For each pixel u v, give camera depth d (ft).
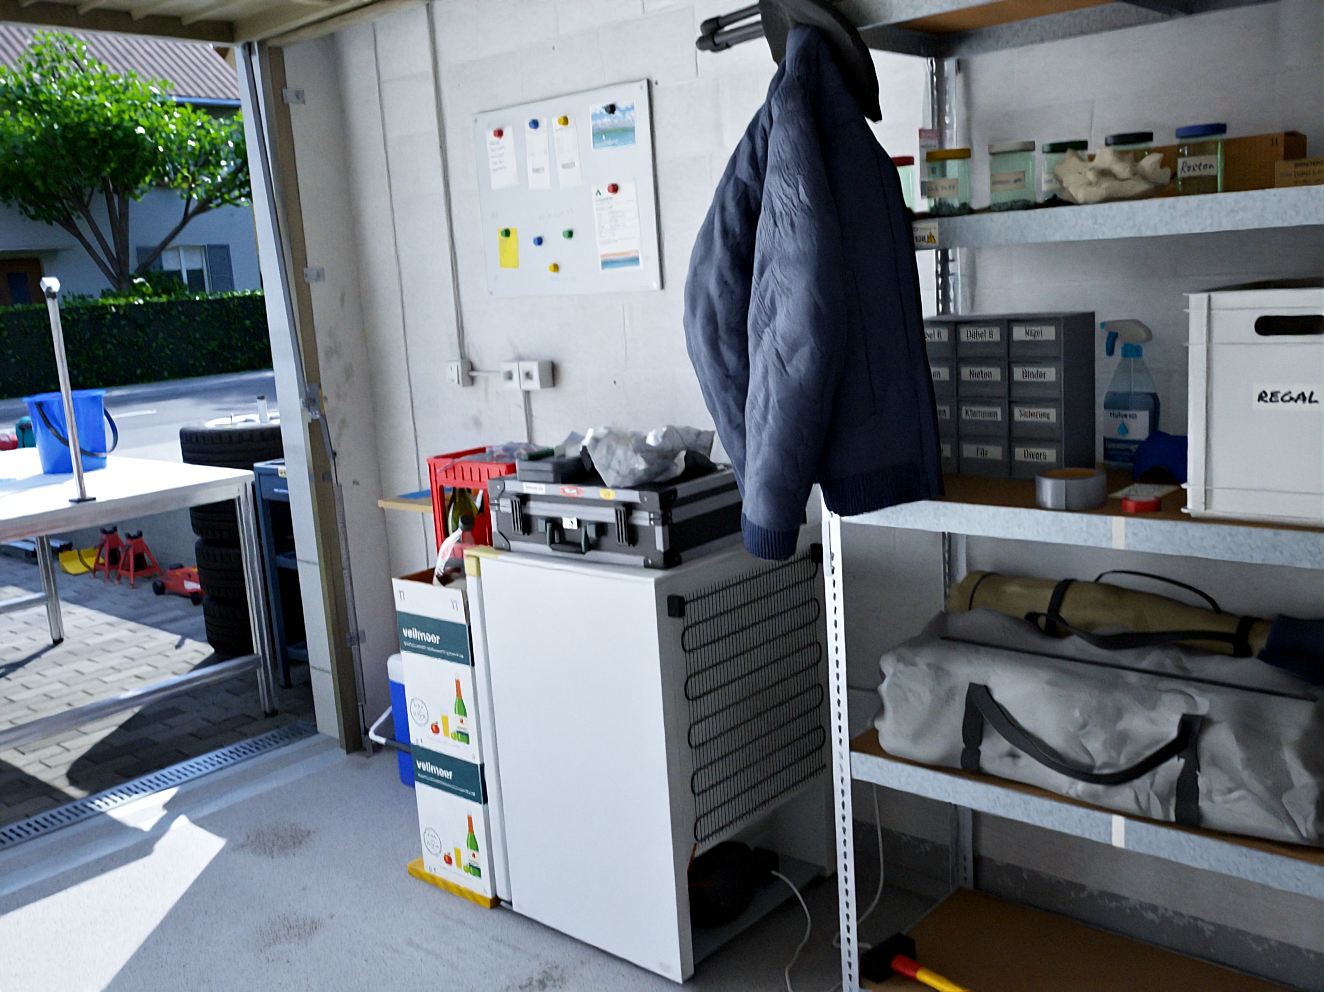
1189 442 5.754
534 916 8.834
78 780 12.221
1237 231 6.776
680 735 7.739
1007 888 8.488
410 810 10.989
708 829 7.951
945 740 6.764
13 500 12.389
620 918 8.210
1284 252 6.641
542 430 10.784
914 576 8.539
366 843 10.394
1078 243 7.370
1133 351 6.917
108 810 11.441
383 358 12.126
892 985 7.511
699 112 9.051
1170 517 5.832
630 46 9.370
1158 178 5.667
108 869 10.234
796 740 8.608
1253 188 6.173
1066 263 7.447
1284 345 5.384
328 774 11.933
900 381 6.386
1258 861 5.768
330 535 12.103
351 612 12.357
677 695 7.689
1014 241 6.018
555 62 9.921
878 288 6.340
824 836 9.095
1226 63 6.662
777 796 8.585
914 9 6.148
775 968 8.153
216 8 10.504
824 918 8.729
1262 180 6.140
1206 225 5.423
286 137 11.445
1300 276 6.615
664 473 7.884
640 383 9.913
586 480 8.197
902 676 6.949
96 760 12.716
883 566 8.690
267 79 11.326
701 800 7.945
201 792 11.704
